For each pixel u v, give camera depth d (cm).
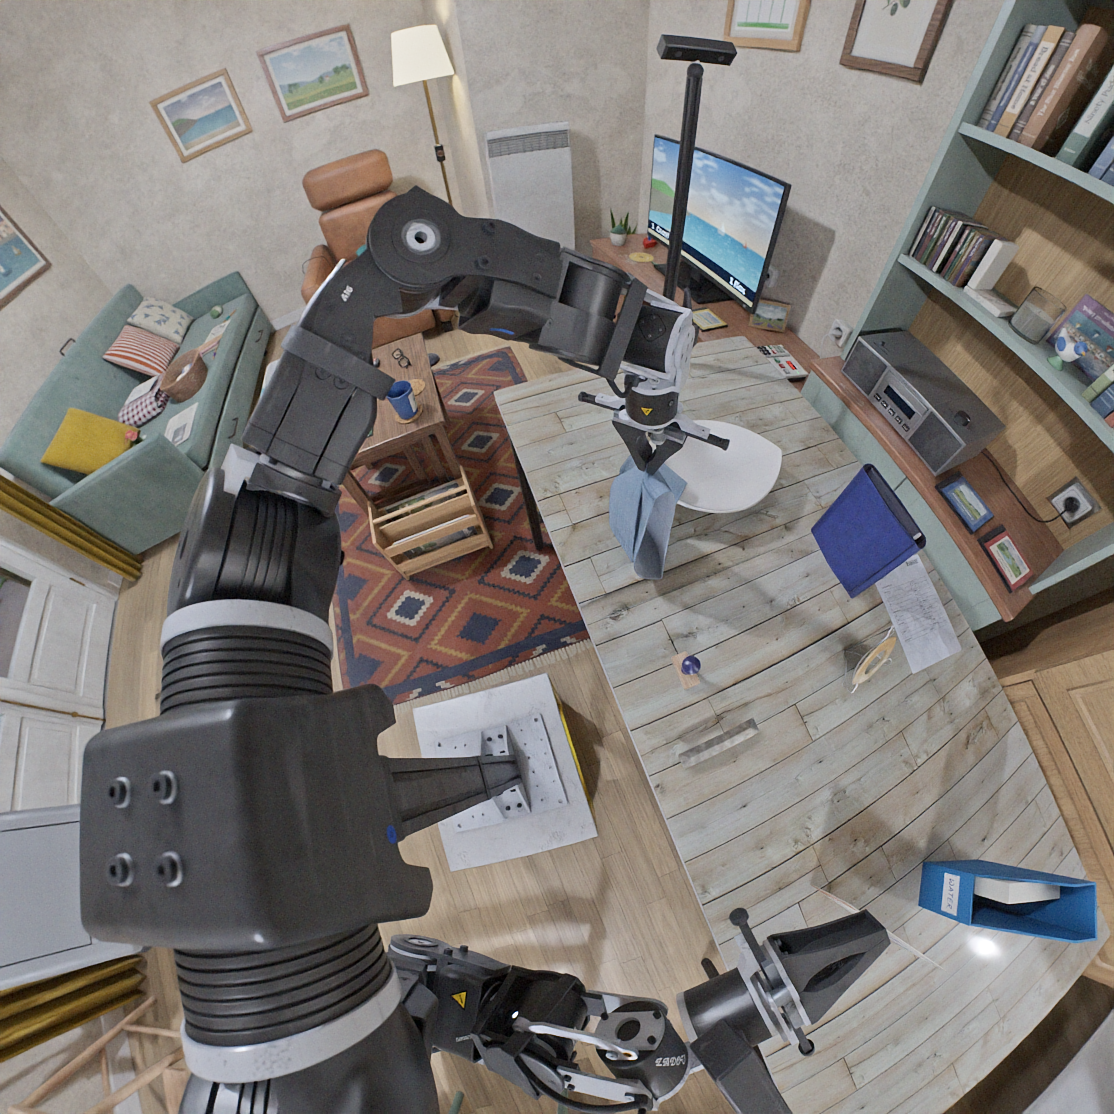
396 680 132.8
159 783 9.7
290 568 20.1
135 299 168.2
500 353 211.3
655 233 156.8
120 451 133.2
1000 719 49.5
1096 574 57.4
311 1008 9.0
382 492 152.3
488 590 147.1
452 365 209.1
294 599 19.0
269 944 8.3
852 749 51.4
